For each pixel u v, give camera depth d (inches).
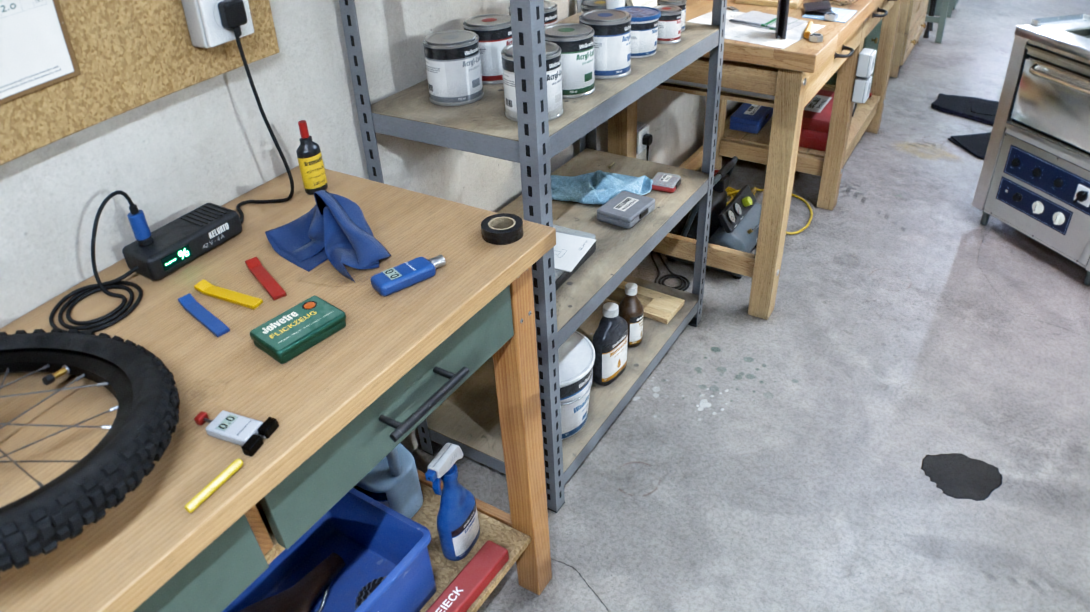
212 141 46.42
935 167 130.19
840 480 70.98
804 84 76.88
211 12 40.11
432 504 60.32
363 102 54.98
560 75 51.40
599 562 64.54
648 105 104.18
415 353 35.07
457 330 40.18
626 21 57.57
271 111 49.86
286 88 50.40
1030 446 72.83
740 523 67.38
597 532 67.31
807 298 97.14
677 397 82.21
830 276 101.34
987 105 154.56
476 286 38.83
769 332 91.36
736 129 125.65
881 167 130.54
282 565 53.69
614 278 65.95
